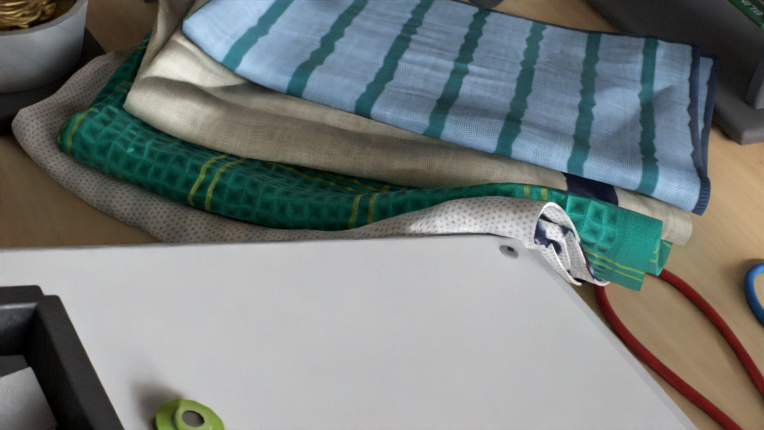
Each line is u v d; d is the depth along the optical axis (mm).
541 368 283
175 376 229
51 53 377
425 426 247
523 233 309
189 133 358
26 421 195
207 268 262
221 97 379
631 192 380
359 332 266
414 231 320
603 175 375
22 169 367
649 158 389
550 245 330
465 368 271
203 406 222
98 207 352
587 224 326
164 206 347
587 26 504
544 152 376
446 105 393
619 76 456
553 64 450
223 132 359
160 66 371
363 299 277
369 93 385
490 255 318
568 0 520
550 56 457
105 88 380
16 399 195
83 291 238
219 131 359
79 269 243
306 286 272
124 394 219
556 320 304
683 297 374
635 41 478
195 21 382
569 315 309
